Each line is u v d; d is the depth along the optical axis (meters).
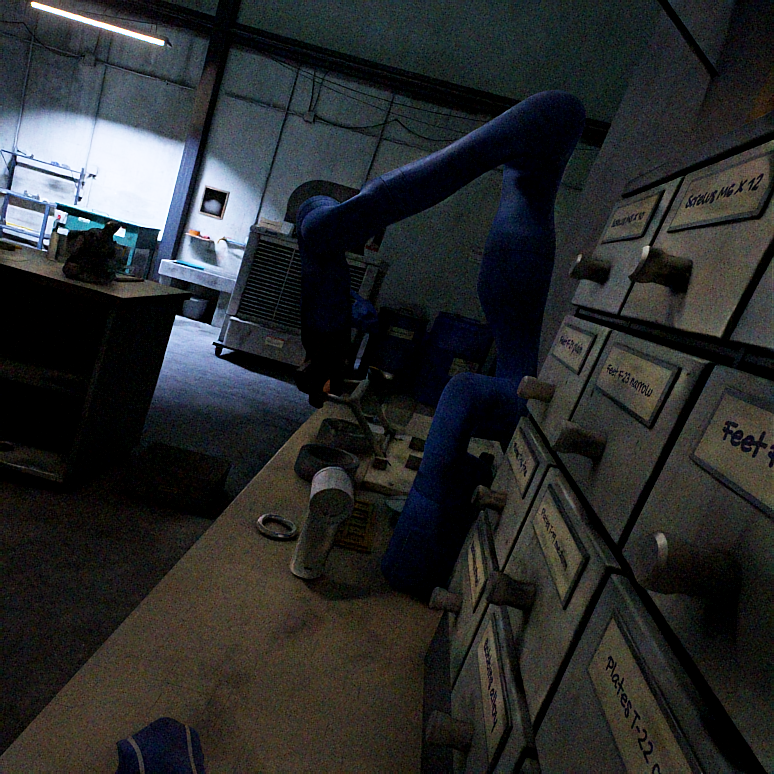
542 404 0.559
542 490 0.463
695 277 0.337
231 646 0.649
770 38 1.242
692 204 0.378
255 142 6.894
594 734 0.269
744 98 1.245
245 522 0.911
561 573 0.361
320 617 0.736
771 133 0.331
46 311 2.876
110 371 2.420
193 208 7.106
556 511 0.408
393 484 1.175
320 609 0.751
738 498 0.227
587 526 0.359
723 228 0.327
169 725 0.492
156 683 0.577
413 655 0.715
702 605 0.226
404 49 6.568
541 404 0.563
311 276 0.888
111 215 7.055
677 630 0.235
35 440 2.701
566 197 6.718
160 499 2.598
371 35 6.570
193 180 6.965
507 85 6.548
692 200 0.381
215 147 6.944
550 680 0.331
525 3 6.385
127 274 2.699
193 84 6.831
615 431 0.364
